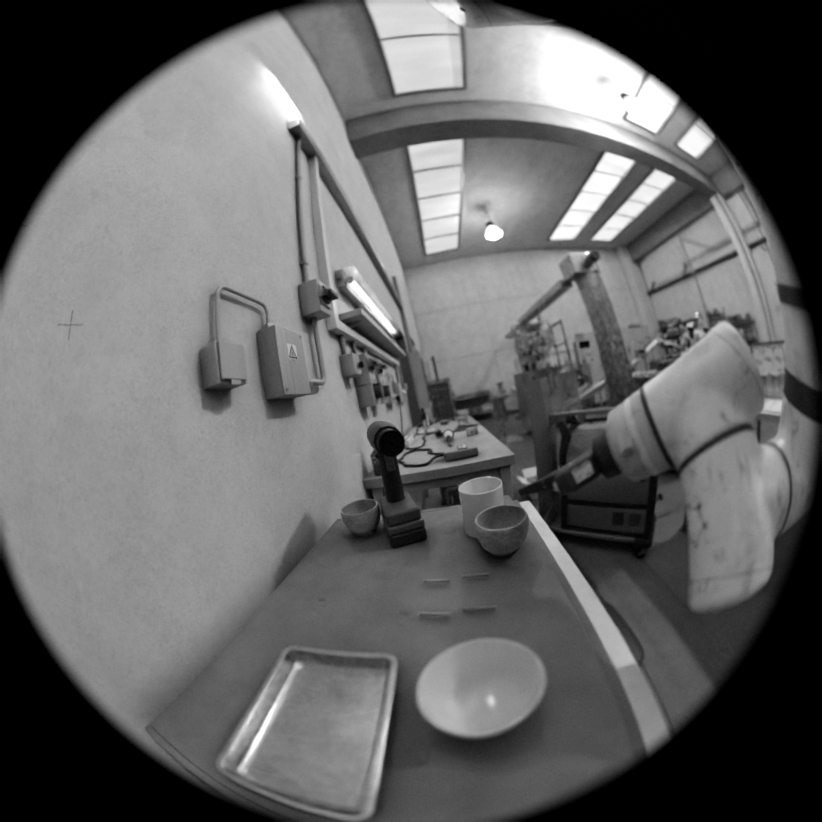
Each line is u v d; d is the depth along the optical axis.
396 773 0.056
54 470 0.085
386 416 1.655
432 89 1.717
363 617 0.285
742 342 0.069
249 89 0.275
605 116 1.279
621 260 7.039
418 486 1.021
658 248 5.035
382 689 0.160
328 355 0.918
